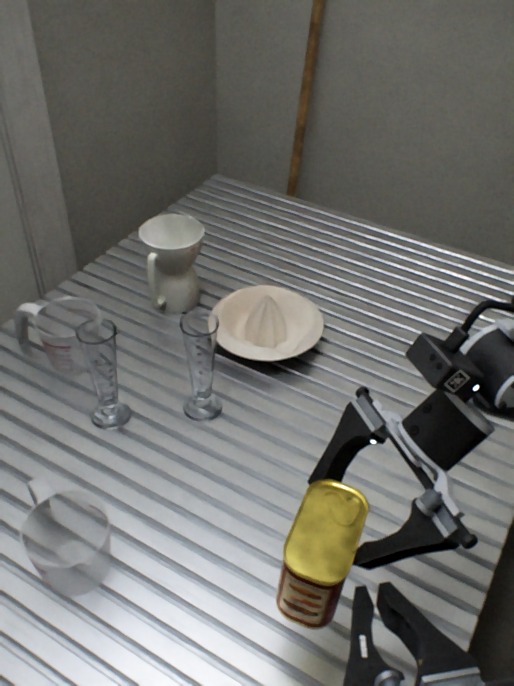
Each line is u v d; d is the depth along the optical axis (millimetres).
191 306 1090
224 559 754
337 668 666
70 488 820
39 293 1398
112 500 819
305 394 957
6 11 1065
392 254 1238
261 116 1690
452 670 437
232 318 1044
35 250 1330
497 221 1531
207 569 744
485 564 767
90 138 1364
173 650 675
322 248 1244
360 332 1063
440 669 437
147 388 954
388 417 582
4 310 1324
